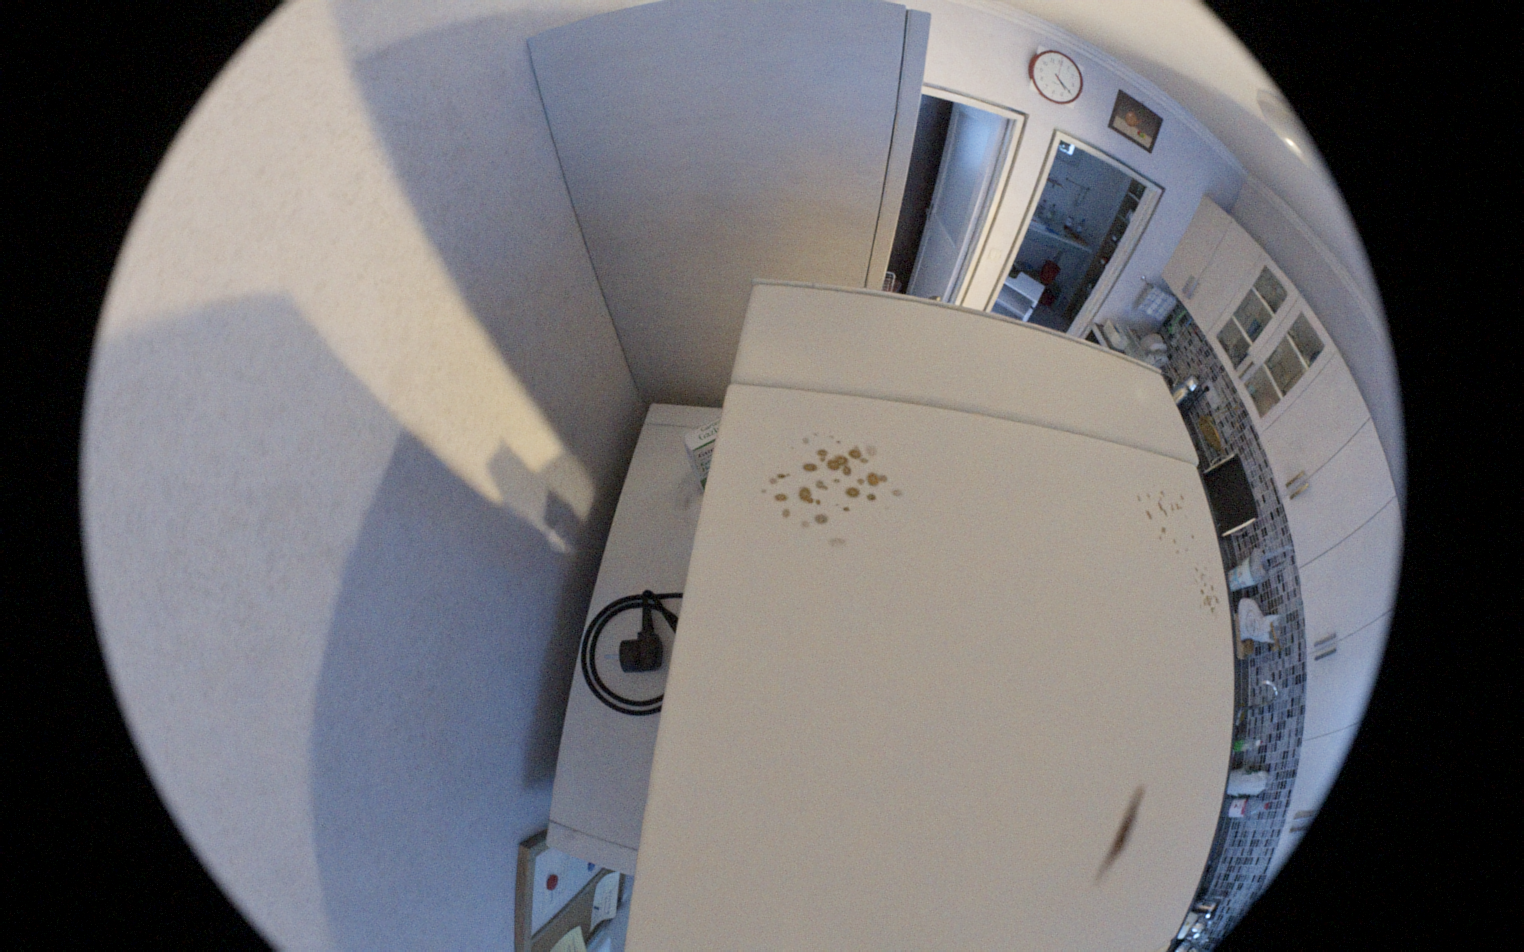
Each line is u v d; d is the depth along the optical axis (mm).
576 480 445
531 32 156
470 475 267
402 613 197
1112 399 183
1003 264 1857
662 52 186
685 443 400
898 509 156
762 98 222
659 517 469
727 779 110
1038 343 205
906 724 116
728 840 99
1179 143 609
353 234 118
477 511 279
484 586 290
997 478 160
